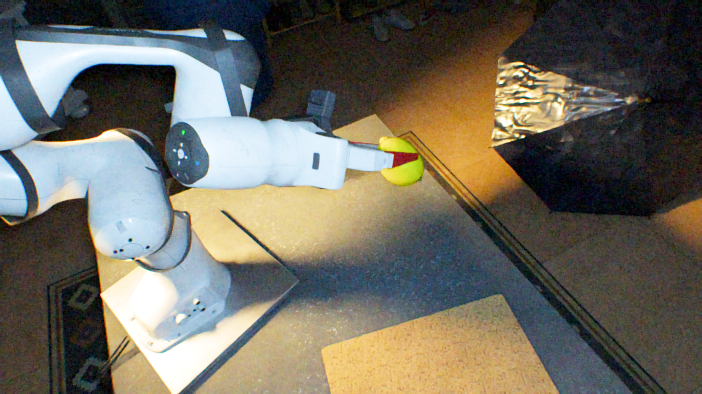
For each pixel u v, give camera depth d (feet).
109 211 1.982
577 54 5.682
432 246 3.234
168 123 8.667
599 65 5.547
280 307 3.016
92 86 9.811
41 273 6.515
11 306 6.184
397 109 8.321
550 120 5.858
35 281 6.430
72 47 1.466
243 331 2.864
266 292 3.039
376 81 8.984
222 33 1.644
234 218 3.585
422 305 2.933
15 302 6.222
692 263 5.694
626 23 5.584
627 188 5.940
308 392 2.629
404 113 8.224
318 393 2.620
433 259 3.160
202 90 1.665
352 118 8.263
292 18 10.428
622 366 4.924
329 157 1.695
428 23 10.340
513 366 2.614
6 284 6.441
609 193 6.028
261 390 2.662
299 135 1.739
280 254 3.308
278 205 3.636
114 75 10.040
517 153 6.218
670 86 5.389
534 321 2.794
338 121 8.242
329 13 10.429
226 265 3.218
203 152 1.475
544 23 5.946
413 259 3.175
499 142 6.284
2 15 7.117
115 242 1.975
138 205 2.032
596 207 6.186
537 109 5.929
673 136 5.573
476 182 6.933
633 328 5.209
